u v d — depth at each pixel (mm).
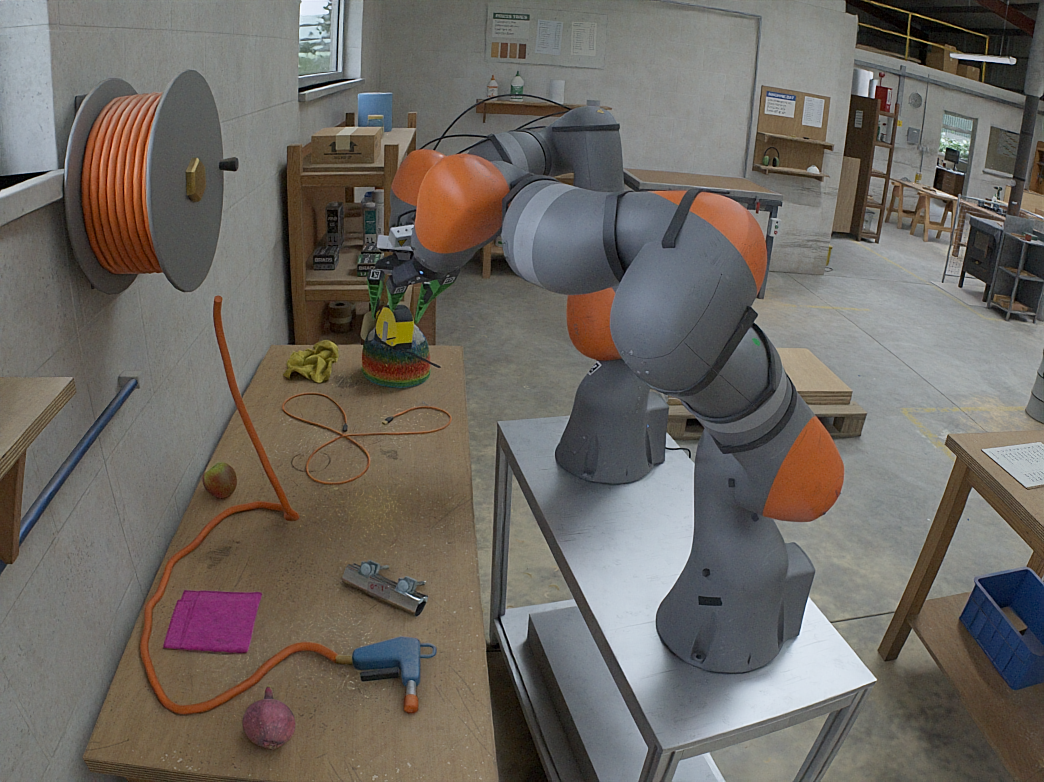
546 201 857
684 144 6059
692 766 1557
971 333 5545
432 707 971
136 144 839
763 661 1147
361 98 3276
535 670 1969
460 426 1739
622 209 815
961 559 2698
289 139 2363
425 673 1031
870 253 7934
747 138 6083
